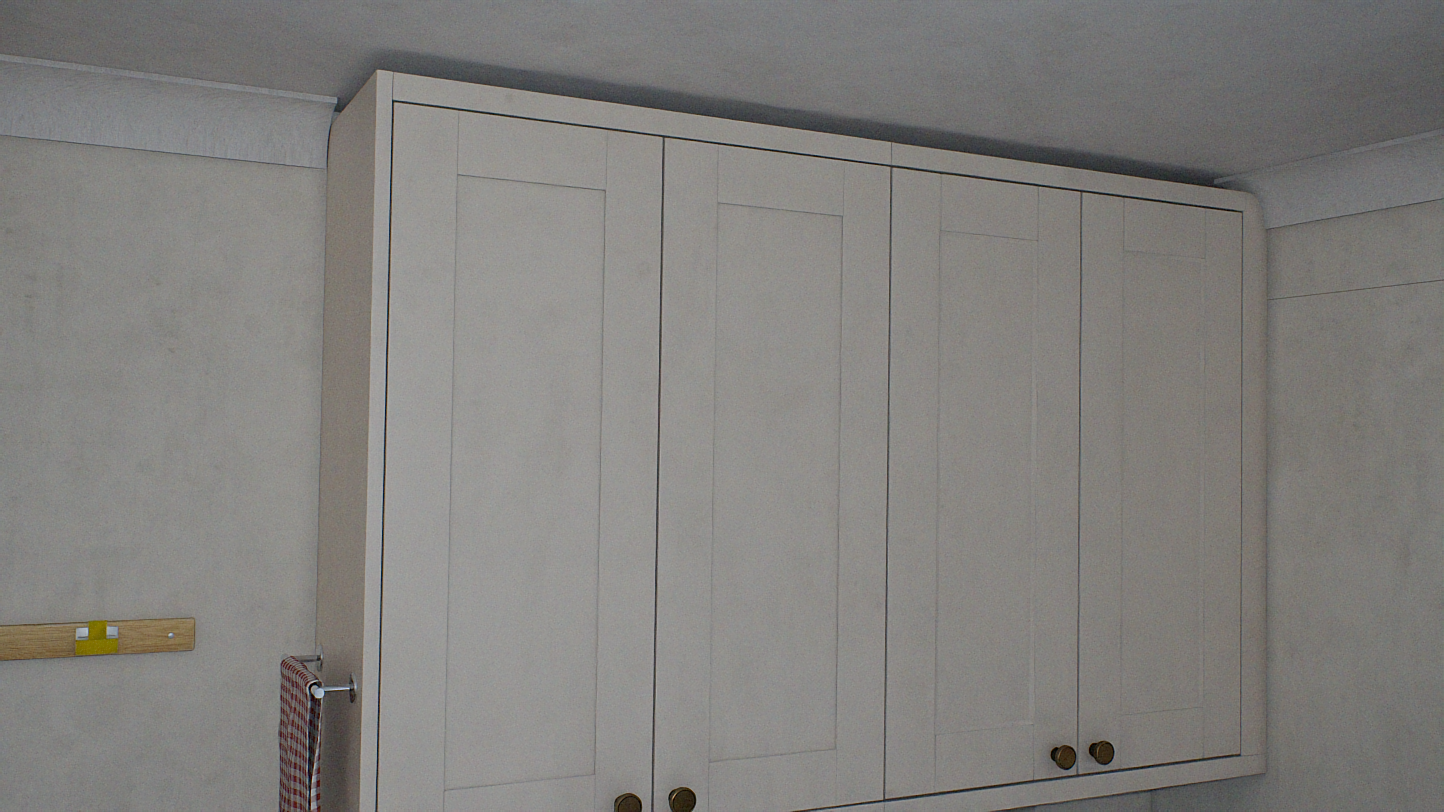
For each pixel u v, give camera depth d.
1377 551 2.053
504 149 1.646
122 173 1.759
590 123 1.700
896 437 1.903
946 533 1.944
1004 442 1.996
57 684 1.712
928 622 1.921
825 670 1.845
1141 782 2.102
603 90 1.749
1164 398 2.146
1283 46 1.515
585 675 1.684
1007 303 2.004
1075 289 2.060
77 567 1.725
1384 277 2.055
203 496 1.796
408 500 1.582
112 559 1.744
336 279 1.783
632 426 1.716
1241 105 1.775
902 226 1.915
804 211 1.841
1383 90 1.692
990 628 1.977
